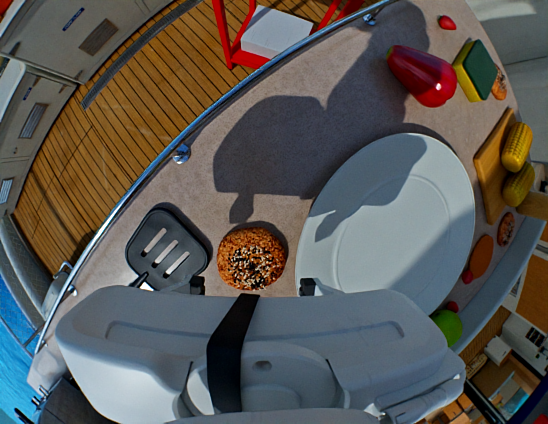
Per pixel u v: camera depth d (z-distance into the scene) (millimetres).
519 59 656
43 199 941
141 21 781
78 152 936
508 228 269
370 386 59
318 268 227
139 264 211
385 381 60
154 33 907
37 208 942
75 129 903
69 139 907
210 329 88
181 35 890
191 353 73
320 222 212
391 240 239
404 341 78
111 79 882
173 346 75
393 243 241
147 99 946
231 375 58
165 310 97
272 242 216
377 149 201
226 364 59
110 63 856
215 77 973
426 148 209
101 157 969
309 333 91
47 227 981
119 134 961
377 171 214
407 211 234
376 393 61
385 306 111
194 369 60
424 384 61
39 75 504
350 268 239
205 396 60
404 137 200
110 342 54
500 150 232
